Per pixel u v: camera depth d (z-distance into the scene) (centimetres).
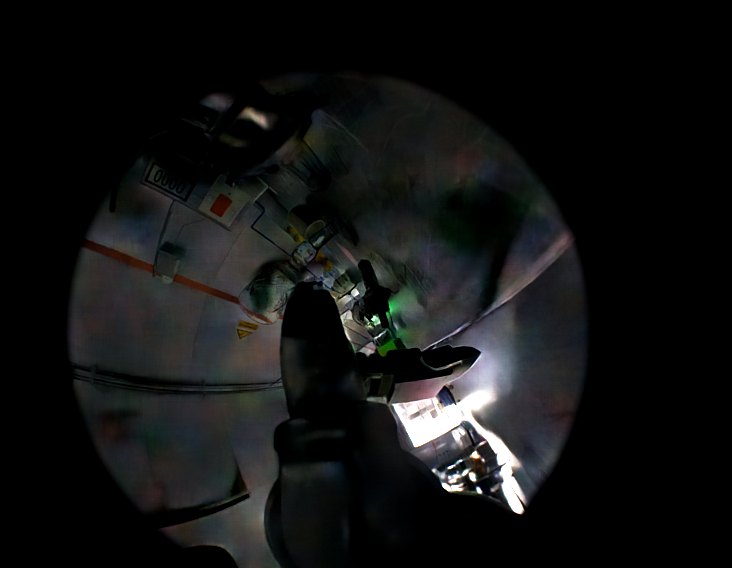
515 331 36.7
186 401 101.7
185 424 83.1
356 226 9.2
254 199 18.0
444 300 5.8
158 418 56.5
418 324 13.9
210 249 42.7
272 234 54.4
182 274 41.1
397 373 5.8
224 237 42.6
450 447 289.0
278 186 14.8
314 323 6.1
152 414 52.0
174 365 79.0
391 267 10.0
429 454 328.8
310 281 13.0
